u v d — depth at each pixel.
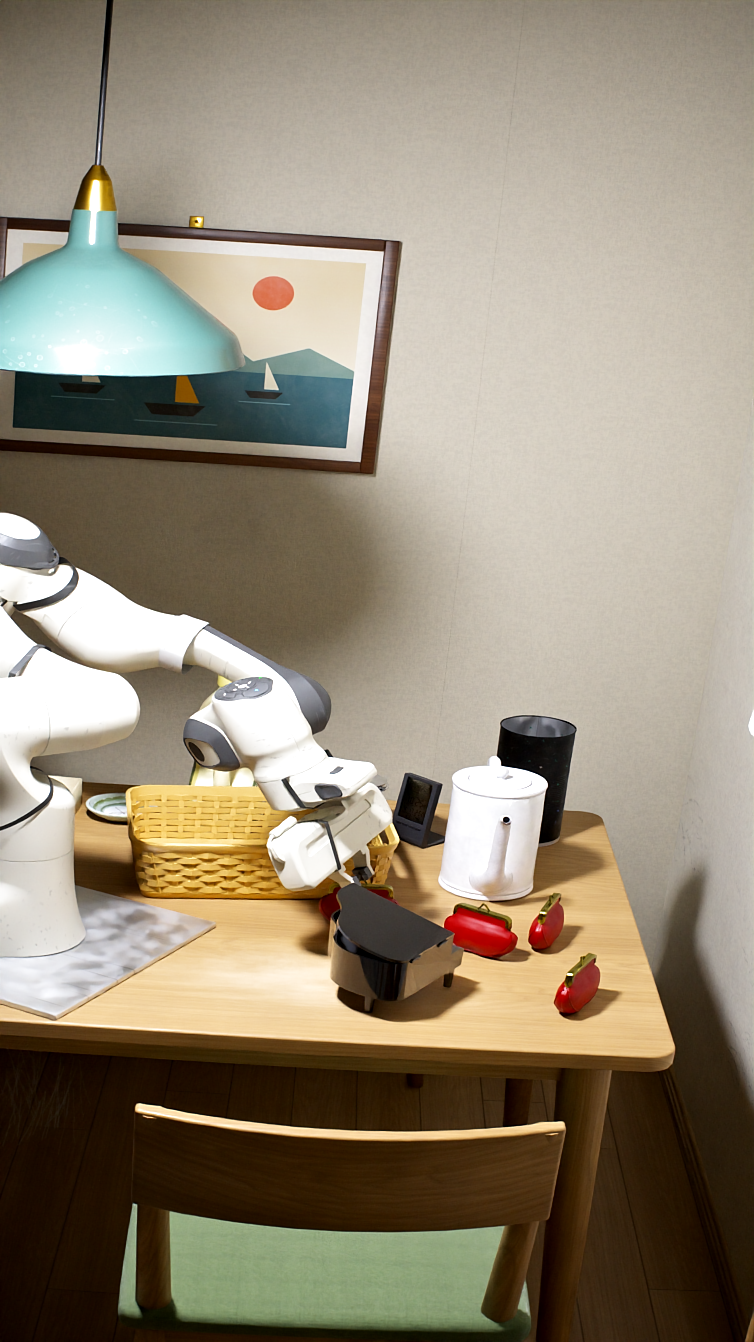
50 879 2.155
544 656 3.265
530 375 3.080
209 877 2.365
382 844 2.466
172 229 2.966
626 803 3.371
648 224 2.986
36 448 3.102
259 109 2.917
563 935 2.347
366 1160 1.732
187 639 2.327
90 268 2.043
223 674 2.358
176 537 3.185
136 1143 1.759
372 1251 2.015
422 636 3.252
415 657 3.266
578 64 2.889
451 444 3.124
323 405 3.081
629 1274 2.649
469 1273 1.988
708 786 3.162
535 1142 1.759
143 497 3.159
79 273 2.037
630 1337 2.495
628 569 3.206
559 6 2.855
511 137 2.934
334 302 3.017
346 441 3.104
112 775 3.351
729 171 2.952
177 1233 2.027
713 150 2.940
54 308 2.009
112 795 2.681
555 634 3.250
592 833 2.706
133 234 2.969
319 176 2.958
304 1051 2.037
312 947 2.265
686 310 3.038
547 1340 2.256
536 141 2.936
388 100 2.912
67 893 2.185
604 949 2.312
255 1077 3.169
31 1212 2.708
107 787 2.762
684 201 2.971
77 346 1.982
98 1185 2.797
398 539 3.186
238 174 2.957
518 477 3.145
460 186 2.964
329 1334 1.896
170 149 2.941
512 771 2.472
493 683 3.284
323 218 2.984
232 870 2.365
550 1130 1.761
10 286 2.053
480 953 2.266
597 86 2.902
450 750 3.332
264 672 2.310
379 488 3.153
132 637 2.316
